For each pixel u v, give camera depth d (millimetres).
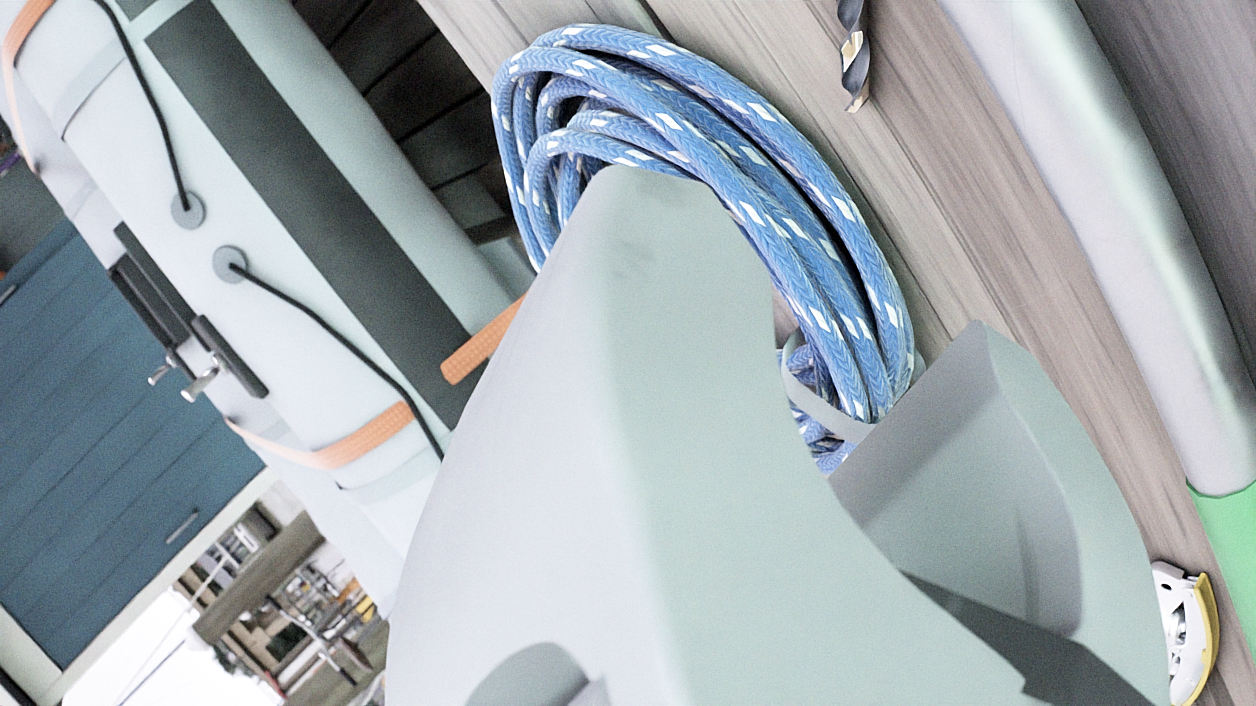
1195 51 238
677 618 95
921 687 102
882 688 100
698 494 106
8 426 3946
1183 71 246
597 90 417
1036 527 141
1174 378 280
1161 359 279
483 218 2551
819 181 375
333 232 1489
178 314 1651
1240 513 294
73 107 1399
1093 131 251
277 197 1457
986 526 151
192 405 4350
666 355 120
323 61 1577
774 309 485
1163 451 353
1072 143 254
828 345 389
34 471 4000
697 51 392
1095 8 254
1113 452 376
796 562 106
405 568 170
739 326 131
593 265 129
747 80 384
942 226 364
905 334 412
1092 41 249
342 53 2458
